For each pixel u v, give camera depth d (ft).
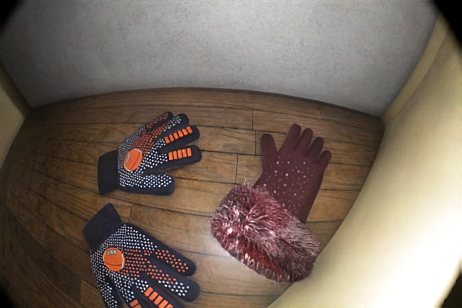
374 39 0.628
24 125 1.274
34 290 0.357
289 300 0.493
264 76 1.139
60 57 0.879
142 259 0.623
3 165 0.900
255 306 0.564
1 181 0.772
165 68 1.141
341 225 0.728
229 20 0.799
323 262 0.570
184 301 0.575
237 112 1.142
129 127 1.091
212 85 1.268
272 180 0.836
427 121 0.378
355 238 0.500
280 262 0.556
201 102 1.197
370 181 0.776
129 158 0.890
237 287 0.618
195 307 0.562
